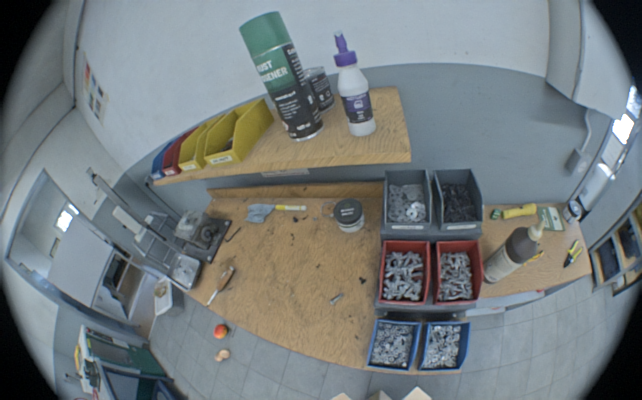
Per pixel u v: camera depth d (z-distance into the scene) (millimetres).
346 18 262
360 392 728
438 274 300
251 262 613
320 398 749
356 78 194
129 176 1352
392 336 340
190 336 1232
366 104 218
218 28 300
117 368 439
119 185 1241
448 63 271
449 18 195
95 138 899
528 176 374
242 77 415
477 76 262
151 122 620
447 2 170
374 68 338
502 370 437
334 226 612
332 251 555
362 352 340
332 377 848
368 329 376
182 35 305
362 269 489
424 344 282
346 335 381
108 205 1109
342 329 394
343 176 633
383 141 231
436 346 282
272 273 562
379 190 598
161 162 459
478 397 394
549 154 281
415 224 354
